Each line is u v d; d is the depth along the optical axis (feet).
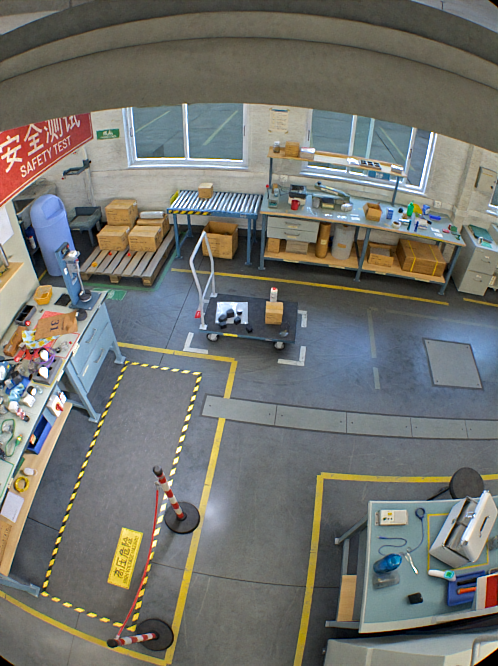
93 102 1.033
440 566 4.466
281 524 7.570
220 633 5.606
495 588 2.967
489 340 11.759
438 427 9.282
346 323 12.282
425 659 2.055
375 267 13.572
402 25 0.883
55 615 5.374
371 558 4.769
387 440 9.101
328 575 6.597
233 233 14.210
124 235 14.295
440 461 8.508
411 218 12.692
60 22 0.979
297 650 5.263
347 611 5.442
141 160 14.397
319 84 0.950
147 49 0.998
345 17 0.918
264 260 14.790
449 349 11.437
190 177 14.419
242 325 11.216
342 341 11.690
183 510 7.634
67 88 1.040
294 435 9.301
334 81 0.943
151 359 11.054
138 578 6.438
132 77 1.012
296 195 12.545
